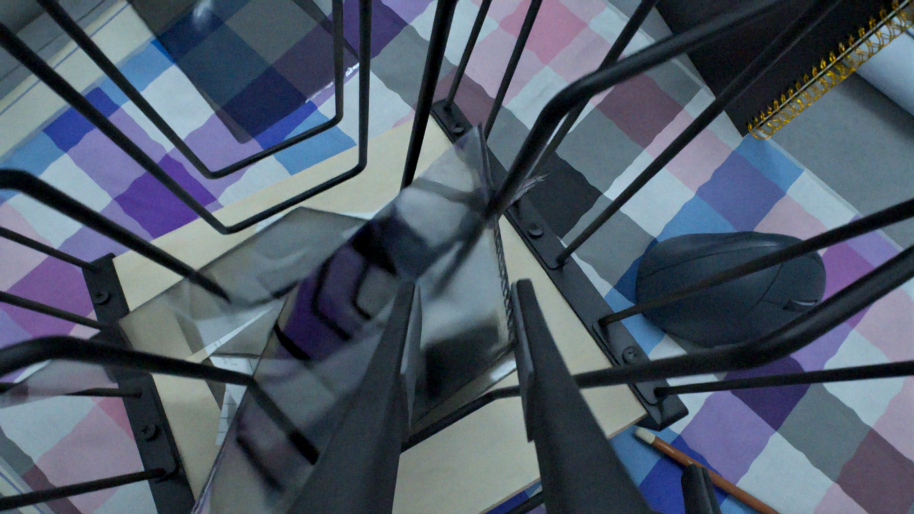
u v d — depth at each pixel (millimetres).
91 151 473
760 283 416
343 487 80
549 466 90
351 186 447
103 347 131
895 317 491
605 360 376
